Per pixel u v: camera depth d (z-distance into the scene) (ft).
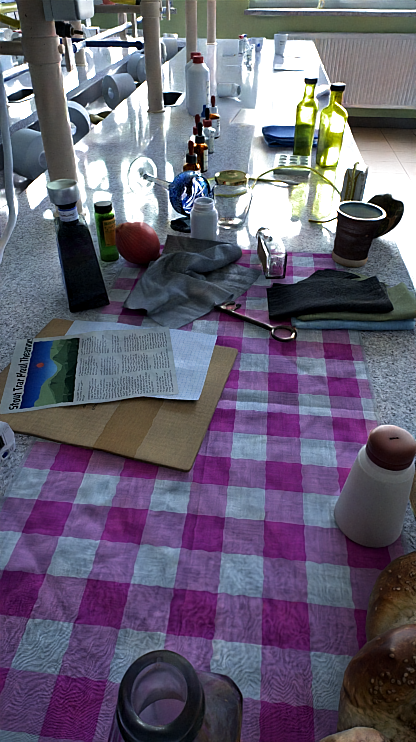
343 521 1.506
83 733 1.130
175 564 1.447
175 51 10.612
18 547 1.488
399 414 1.936
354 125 16.603
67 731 1.133
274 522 1.557
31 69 2.865
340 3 15.260
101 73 8.028
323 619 1.328
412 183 12.415
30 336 2.331
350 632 1.302
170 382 2.039
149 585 1.399
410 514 1.585
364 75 15.371
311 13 14.766
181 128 5.253
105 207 2.719
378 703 1.023
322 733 1.131
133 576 1.419
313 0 15.228
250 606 1.354
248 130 5.199
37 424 1.859
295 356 2.211
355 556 1.469
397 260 2.938
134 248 2.713
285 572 1.430
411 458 1.314
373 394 2.018
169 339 2.266
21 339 2.312
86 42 5.976
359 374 2.118
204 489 1.653
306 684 1.208
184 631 1.303
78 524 1.550
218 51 9.792
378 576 1.318
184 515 1.575
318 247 3.069
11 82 7.219
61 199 2.198
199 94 5.536
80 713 1.160
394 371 2.140
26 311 2.497
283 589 1.391
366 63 15.175
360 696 1.047
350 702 1.061
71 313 2.484
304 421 1.898
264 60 8.912
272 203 3.626
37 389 2.016
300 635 1.296
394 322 2.356
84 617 1.330
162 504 1.608
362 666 1.072
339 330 2.371
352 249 2.791
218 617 1.331
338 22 14.963
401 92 15.542
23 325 2.401
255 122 5.446
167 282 2.634
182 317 2.447
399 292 2.496
